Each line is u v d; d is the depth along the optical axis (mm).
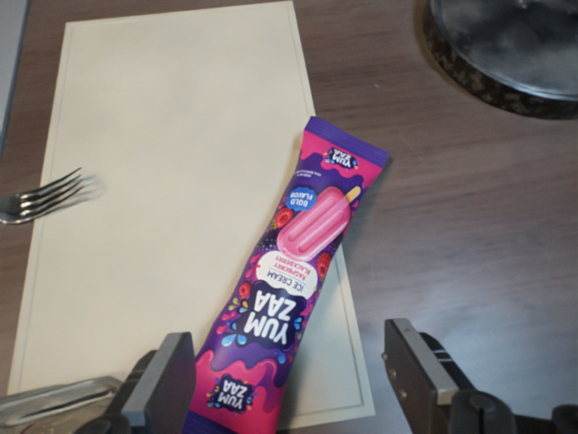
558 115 258
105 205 236
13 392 192
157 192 239
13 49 289
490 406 73
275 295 178
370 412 188
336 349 200
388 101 271
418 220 232
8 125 263
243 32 298
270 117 263
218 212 233
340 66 285
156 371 94
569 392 192
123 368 197
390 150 254
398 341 104
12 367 197
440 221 232
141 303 210
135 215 233
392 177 245
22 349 201
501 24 280
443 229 230
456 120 264
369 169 226
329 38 297
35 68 285
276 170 246
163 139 256
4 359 200
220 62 285
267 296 178
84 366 197
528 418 77
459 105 269
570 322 207
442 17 283
